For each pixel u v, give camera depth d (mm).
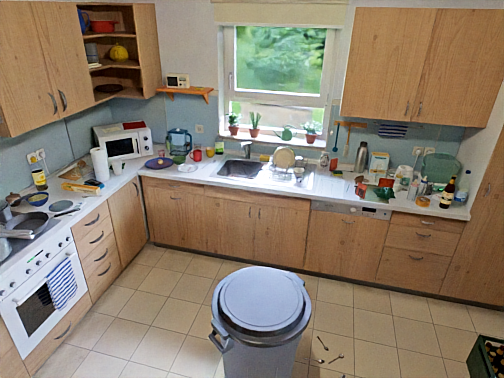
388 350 2426
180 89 2963
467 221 2429
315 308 2754
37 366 2144
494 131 2203
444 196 2406
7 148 2385
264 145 3177
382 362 2343
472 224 2430
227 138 3211
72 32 2373
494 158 2191
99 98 2834
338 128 2902
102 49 3142
